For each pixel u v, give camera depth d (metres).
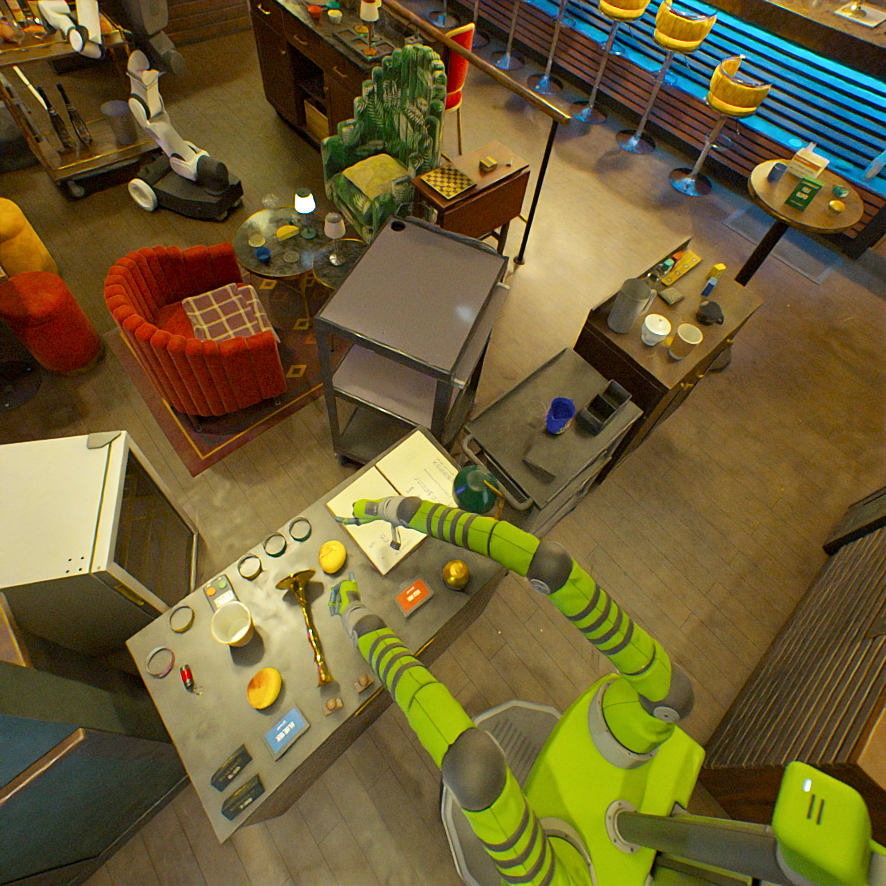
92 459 1.736
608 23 4.812
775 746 1.773
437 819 2.015
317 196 3.945
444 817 1.818
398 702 0.917
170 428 2.793
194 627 1.434
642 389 2.172
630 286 2.132
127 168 3.917
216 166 3.458
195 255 2.617
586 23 4.951
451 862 1.953
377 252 2.094
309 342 3.187
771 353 3.491
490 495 1.399
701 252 3.994
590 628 1.072
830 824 0.571
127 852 1.896
